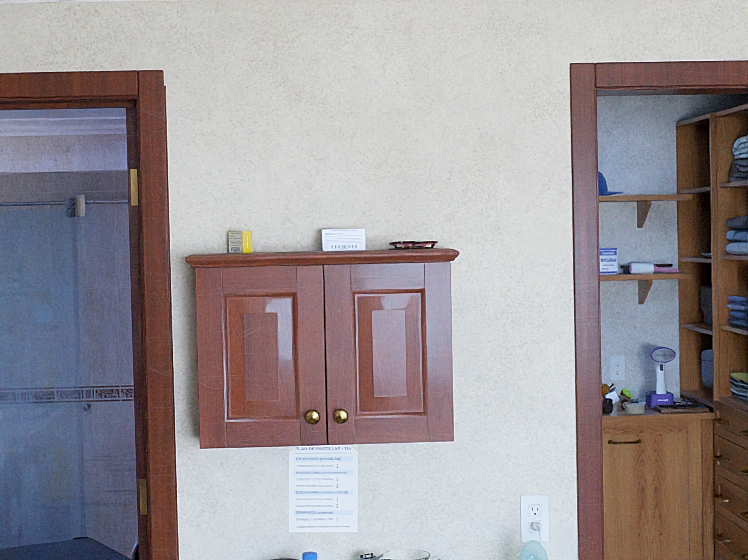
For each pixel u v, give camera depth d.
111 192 6.494
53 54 3.307
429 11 3.348
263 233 3.346
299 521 3.373
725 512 5.959
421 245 3.366
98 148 5.396
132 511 6.549
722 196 6.038
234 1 3.324
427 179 3.361
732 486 5.852
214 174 3.336
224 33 3.325
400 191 3.359
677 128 6.595
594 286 3.376
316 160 3.346
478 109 3.362
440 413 3.190
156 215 3.318
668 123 6.613
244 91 3.332
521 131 3.369
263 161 3.340
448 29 3.352
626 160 6.609
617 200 6.339
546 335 3.389
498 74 3.361
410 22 3.346
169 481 3.341
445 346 3.185
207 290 3.154
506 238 3.376
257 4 3.327
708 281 6.627
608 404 6.174
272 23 3.330
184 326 3.344
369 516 3.382
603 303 6.627
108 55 3.313
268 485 3.367
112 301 6.511
